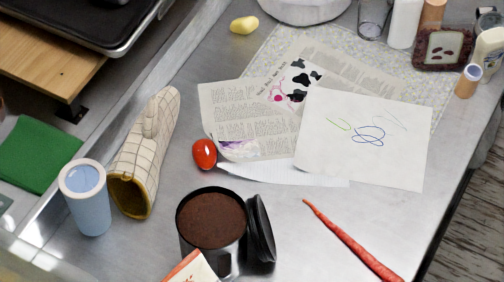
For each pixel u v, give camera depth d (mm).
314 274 1708
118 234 1758
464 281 2633
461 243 2709
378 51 2038
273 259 1660
